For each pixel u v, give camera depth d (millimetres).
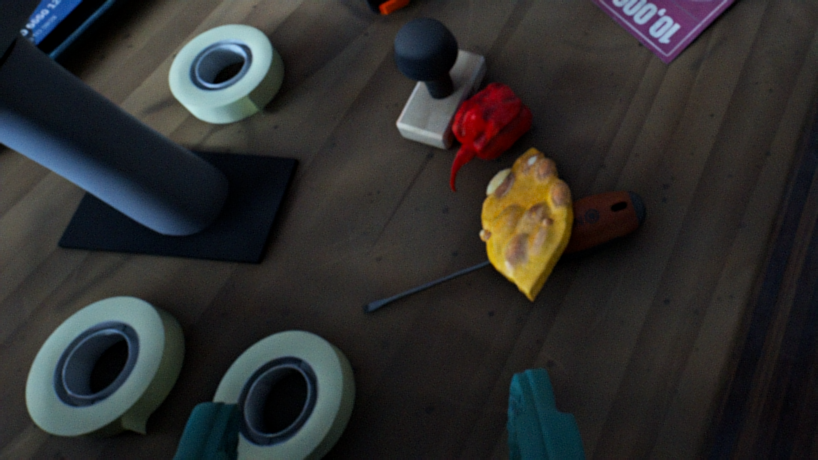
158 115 395
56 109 269
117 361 322
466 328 336
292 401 315
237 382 302
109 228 353
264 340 312
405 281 348
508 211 347
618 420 316
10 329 328
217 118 388
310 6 443
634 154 393
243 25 410
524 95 412
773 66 431
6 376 316
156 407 311
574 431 196
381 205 370
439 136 374
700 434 314
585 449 309
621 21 445
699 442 313
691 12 448
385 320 337
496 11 447
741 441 1119
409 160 385
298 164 381
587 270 354
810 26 450
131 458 300
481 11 446
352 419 312
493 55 427
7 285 339
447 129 376
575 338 335
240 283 344
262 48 401
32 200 364
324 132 393
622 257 359
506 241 335
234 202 363
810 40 443
